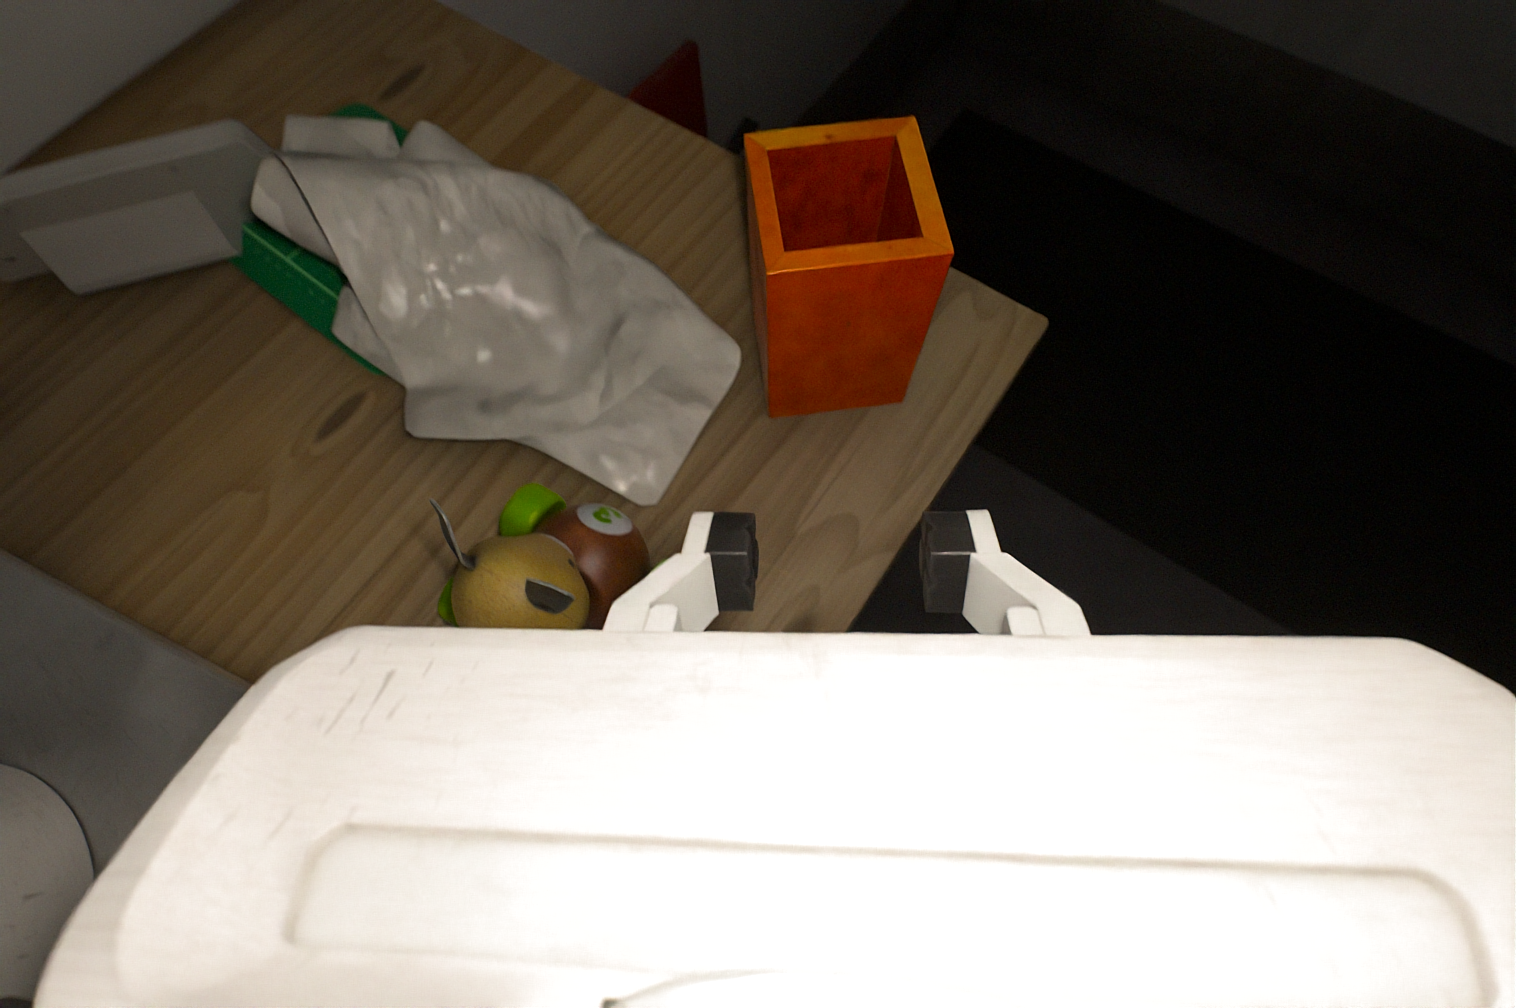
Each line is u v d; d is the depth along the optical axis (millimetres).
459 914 89
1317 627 1180
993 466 1302
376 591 335
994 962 80
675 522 344
